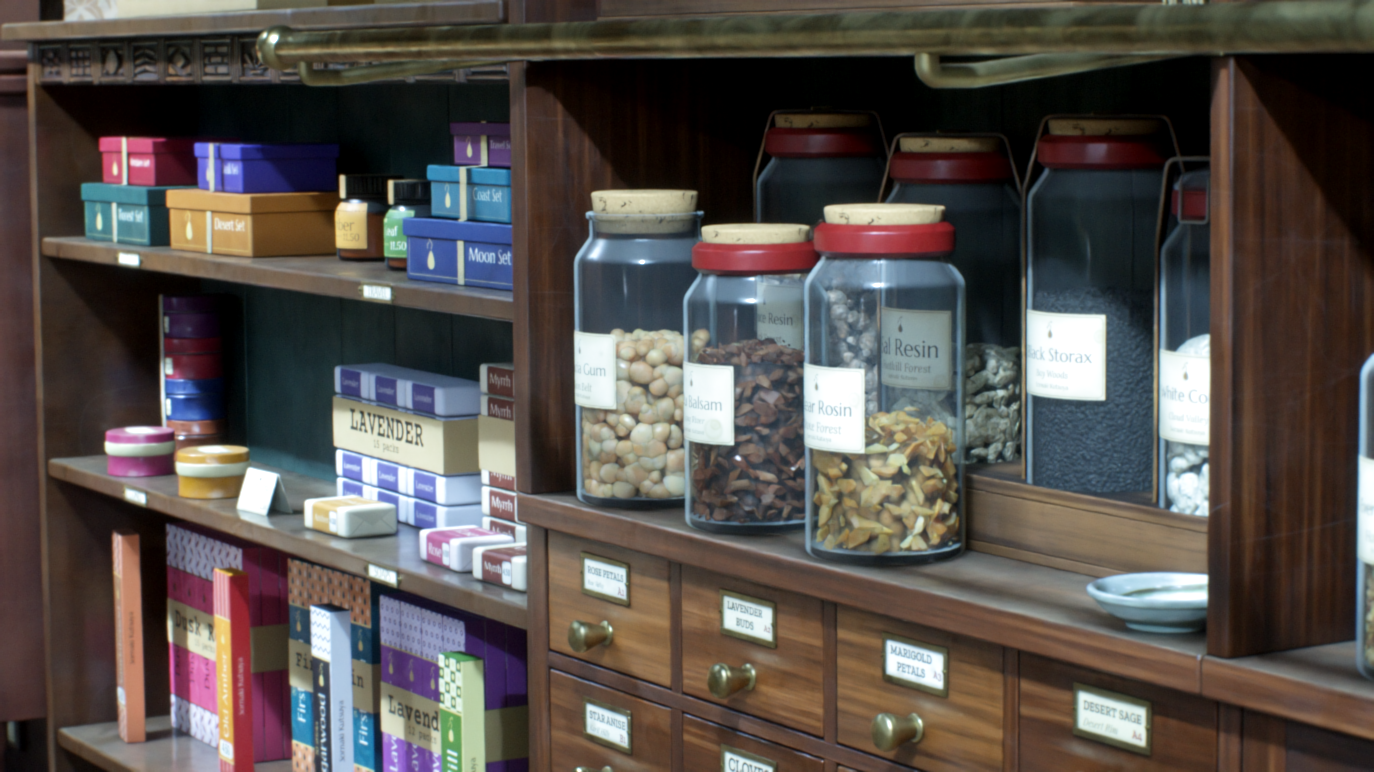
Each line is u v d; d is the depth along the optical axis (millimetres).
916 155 2153
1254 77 1683
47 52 3403
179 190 3183
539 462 2394
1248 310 1694
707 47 1744
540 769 2433
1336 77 1714
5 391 3511
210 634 3393
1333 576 1743
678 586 2235
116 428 3521
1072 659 1821
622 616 2308
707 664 2206
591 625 2315
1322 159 1713
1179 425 1908
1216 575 1711
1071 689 1846
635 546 2256
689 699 2231
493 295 2527
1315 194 1713
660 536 2225
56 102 3451
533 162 2370
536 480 2394
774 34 1681
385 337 3144
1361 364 1741
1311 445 1726
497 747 2889
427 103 3030
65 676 3513
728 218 2465
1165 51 1413
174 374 3436
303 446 3336
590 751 2363
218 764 3324
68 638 3511
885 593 1984
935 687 1965
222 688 3170
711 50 1743
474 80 2528
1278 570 1721
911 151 2164
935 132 2195
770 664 2134
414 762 2969
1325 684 1637
